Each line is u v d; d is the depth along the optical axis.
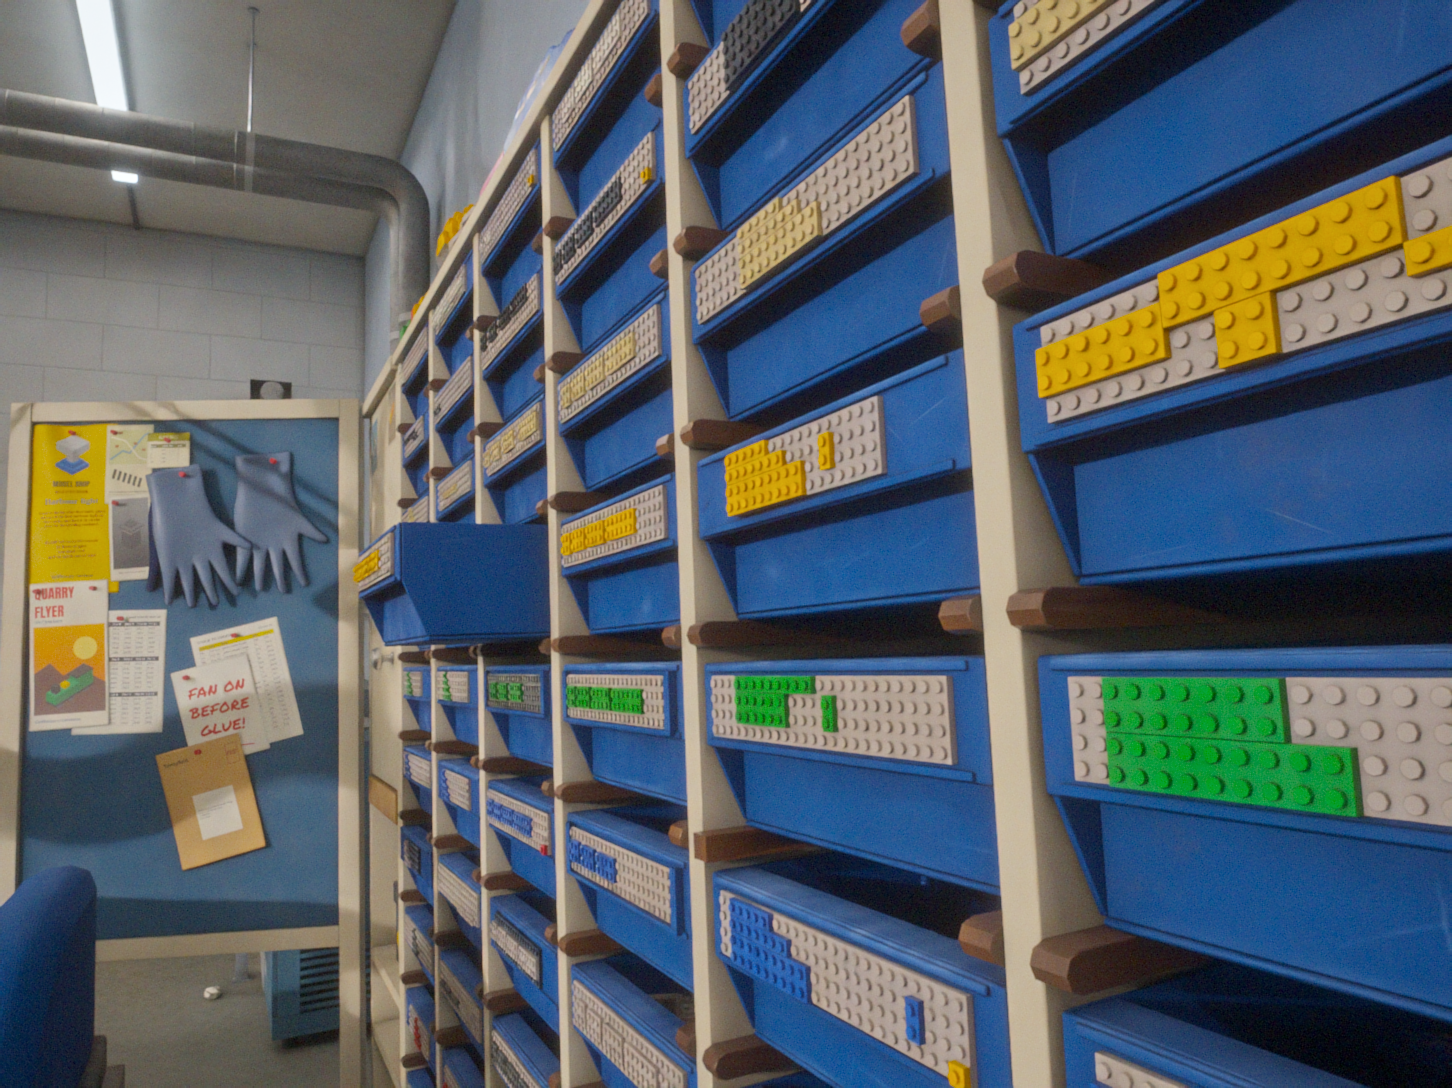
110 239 4.575
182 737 1.670
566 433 0.784
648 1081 0.586
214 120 3.768
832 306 0.471
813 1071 0.477
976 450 0.345
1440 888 0.232
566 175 0.810
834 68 0.472
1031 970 0.311
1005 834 0.329
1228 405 0.284
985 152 0.344
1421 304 0.216
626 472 0.708
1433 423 0.235
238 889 1.654
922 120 0.379
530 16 2.366
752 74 0.498
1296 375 0.245
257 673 1.696
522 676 0.849
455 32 3.156
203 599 1.700
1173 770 0.267
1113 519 0.321
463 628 0.755
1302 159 0.270
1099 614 0.321
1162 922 0.302
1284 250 0.241
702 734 0.541
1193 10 0.296
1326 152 0.266
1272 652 0.250
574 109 0.746
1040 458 0.331
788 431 0.465
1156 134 0.308
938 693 0.360
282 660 1.704
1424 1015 0.236
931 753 0.362
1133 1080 0.281
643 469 0.691
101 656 1.668
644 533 0.610
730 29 0.507
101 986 3.345
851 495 0.415
